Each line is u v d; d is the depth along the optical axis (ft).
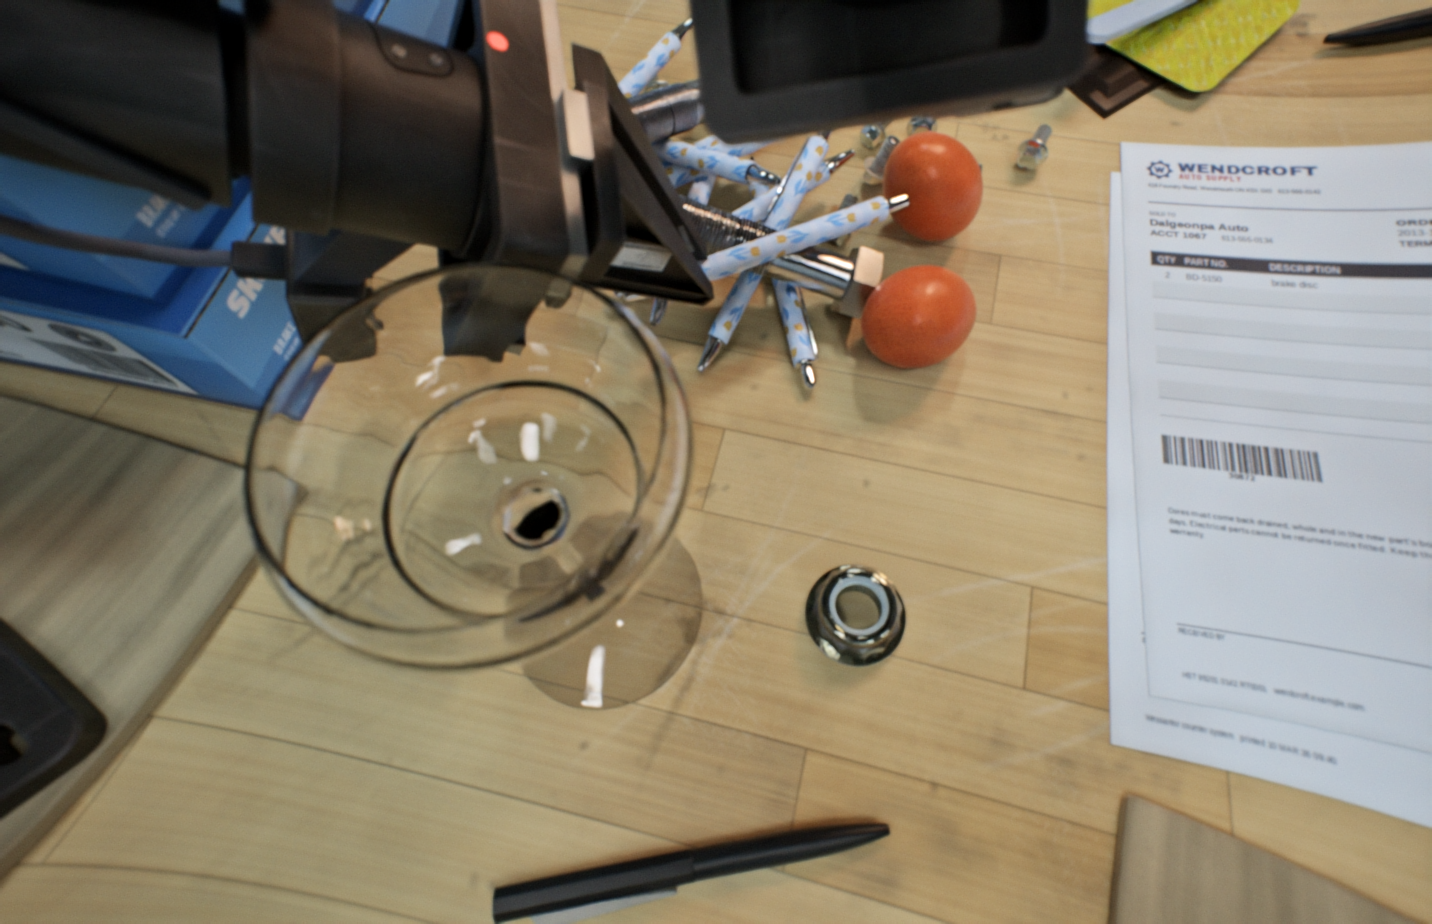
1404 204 1.273
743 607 1.041
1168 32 1.417
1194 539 1.062
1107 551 1.062
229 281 1.034
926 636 1.020
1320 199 1.286
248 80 0.652
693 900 0.906
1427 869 0.920
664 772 0.961
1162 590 1.035
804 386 1.158
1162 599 1.030
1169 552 1.055
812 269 1.146
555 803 0.951
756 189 1.299
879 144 1.373
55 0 0.584
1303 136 1.344
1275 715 0.971
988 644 1.015
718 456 1.134
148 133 0.622
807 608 1.026
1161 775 0.949
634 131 0.853
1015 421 1.146
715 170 1.179
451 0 1.383
